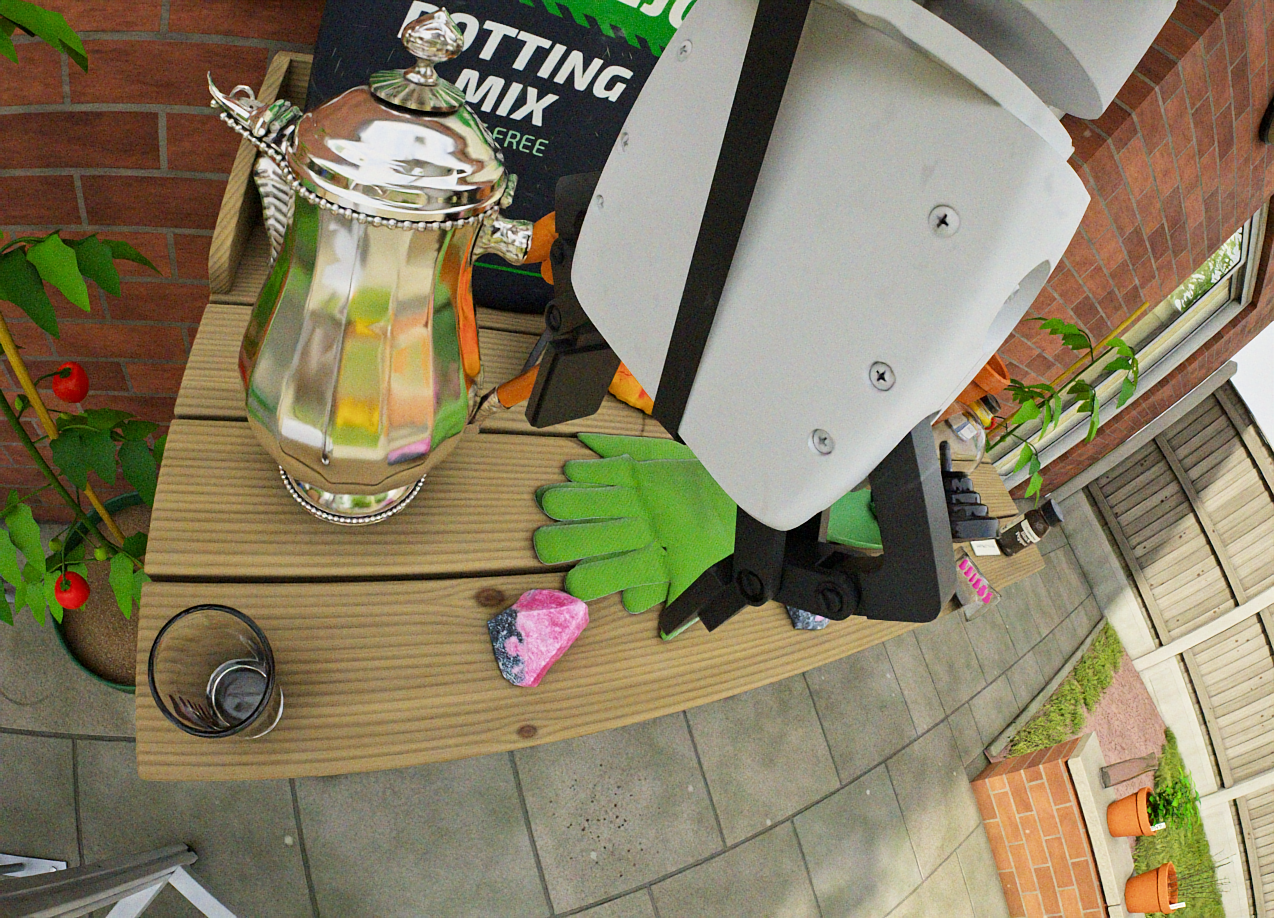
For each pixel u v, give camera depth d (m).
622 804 1.017
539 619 0.267
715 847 1.038
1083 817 1.110
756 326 0.098
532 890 0.828
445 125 0.138
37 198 0.297
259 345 0.173
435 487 0.311
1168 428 2.732
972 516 0.438
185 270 0.465
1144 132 0.598
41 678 0.555
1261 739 1.776
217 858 0.590
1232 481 2.285
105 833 0.492
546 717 0.264
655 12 0.243
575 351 0.175
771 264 0.090
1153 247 0.930
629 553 0.345
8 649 0.531
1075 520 3.365
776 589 0.129
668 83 0.097
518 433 0.372
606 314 0.136
